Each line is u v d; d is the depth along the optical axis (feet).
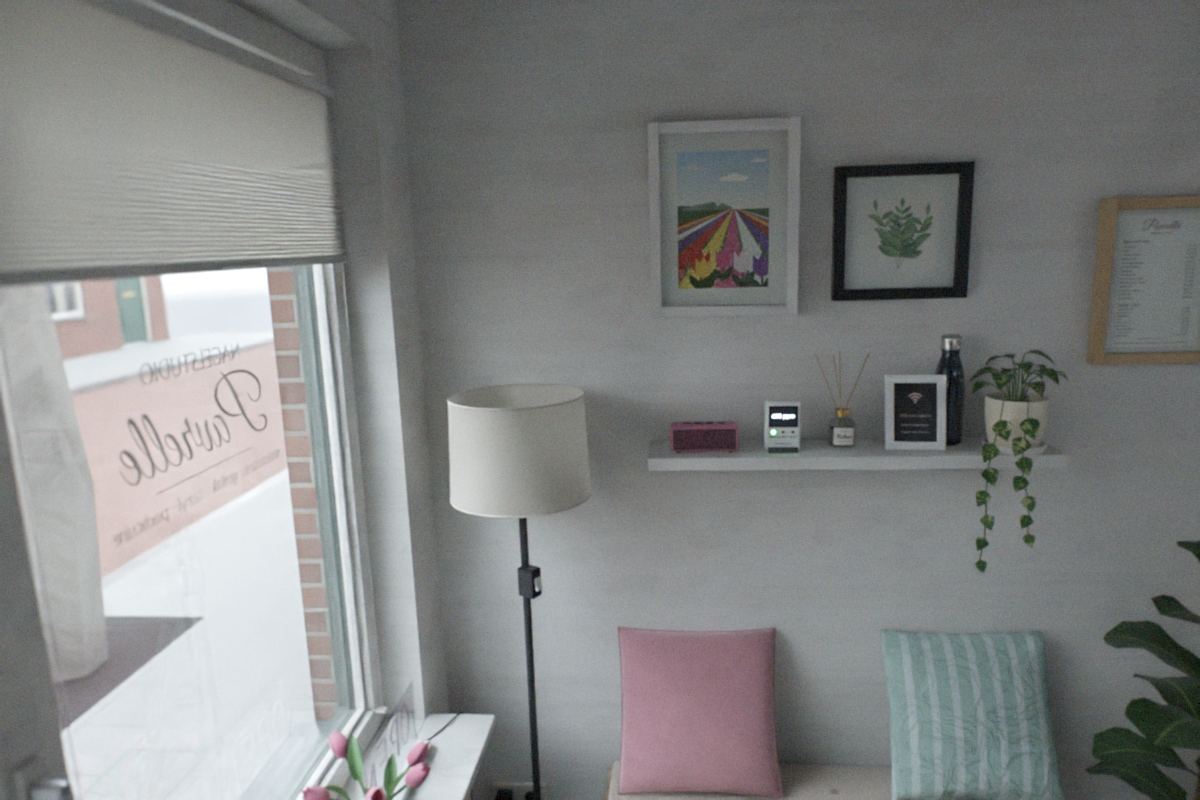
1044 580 6.749
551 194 6.462
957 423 6.272
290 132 5.060
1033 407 5.914
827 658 7.036
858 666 7.027
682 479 6.830
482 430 5.709
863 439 6.615
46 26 3.120
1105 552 6.662
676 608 7.059
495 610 7.200
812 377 6.577
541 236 6.533
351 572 6.259
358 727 6.292
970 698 6.485
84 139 3.289
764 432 6.365
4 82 2.901
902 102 6.123
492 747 7.468
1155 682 6.389
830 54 6.099
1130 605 6.731
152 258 3.707
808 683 7.095
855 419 6.615
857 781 6.820
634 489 6.880
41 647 3.135
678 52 6.182
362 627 6.386
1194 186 6.074
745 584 6.965
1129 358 6.221
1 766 2.871
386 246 5.988
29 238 3.054
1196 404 6.378
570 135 6.363
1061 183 6.144
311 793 4.568
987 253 6.284
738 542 6.897
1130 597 6.718
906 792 6.504
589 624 7.153
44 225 3.138
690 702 6.661
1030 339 6.383
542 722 7.377
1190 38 5.885
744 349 6.577
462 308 6.698
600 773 7.430
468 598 7.198
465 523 7.063
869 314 6.445
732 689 6.677
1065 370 6.407
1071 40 5.950
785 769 7.002
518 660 7.276
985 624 6.863
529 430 5.688
